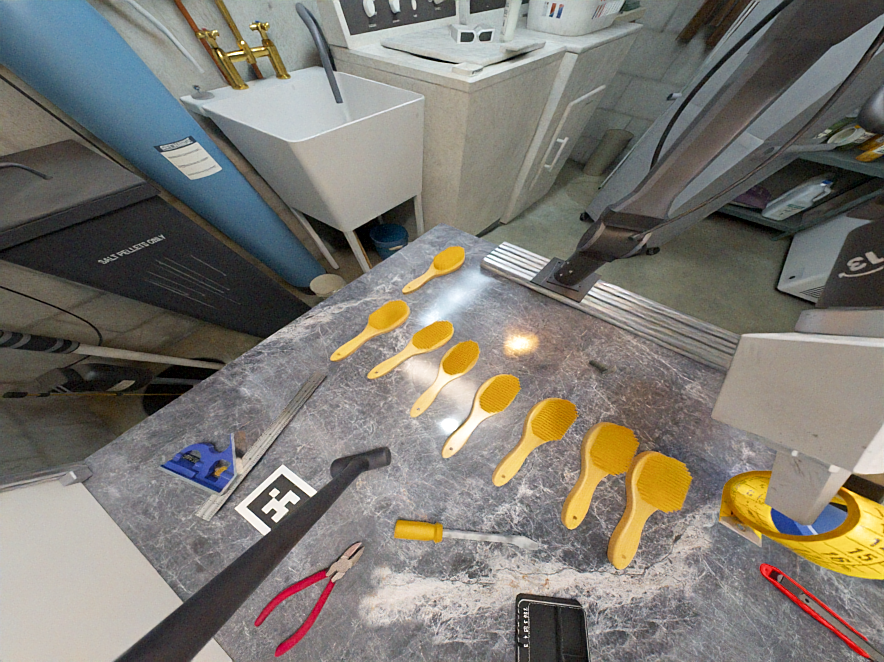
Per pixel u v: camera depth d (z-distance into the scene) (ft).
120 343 3.260
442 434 1.162
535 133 3.561
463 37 2.309
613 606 0.887
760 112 0.686
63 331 2.740
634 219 0.995
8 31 1.201
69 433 2.849
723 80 2.914
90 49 1.348
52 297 2.482
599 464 1.034
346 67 2.528
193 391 1.232
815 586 0.928
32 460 2.399
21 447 2.446
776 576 0.915
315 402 1.221
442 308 1.528
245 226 2.628
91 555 0.843
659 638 0.850
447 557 0.942
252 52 2.123
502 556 0.947
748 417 0.360
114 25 1.725
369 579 0.905
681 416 1.233
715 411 0.403
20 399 2.886
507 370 1.333
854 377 0.266
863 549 0.309
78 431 2.932
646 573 0.934
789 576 0.940
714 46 4.259
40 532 0.825
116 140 1.705
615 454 1.042
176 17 1.872
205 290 2.520
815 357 0.293
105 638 0.701
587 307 1.484
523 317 1.510
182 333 3.805
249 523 0.978
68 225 1.542
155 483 1.036
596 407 1.245
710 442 1.175
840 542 0.319
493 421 1.197
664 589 0.913
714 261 5.082
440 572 0.920
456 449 1.094
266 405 1.207
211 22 1.998
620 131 5.895
